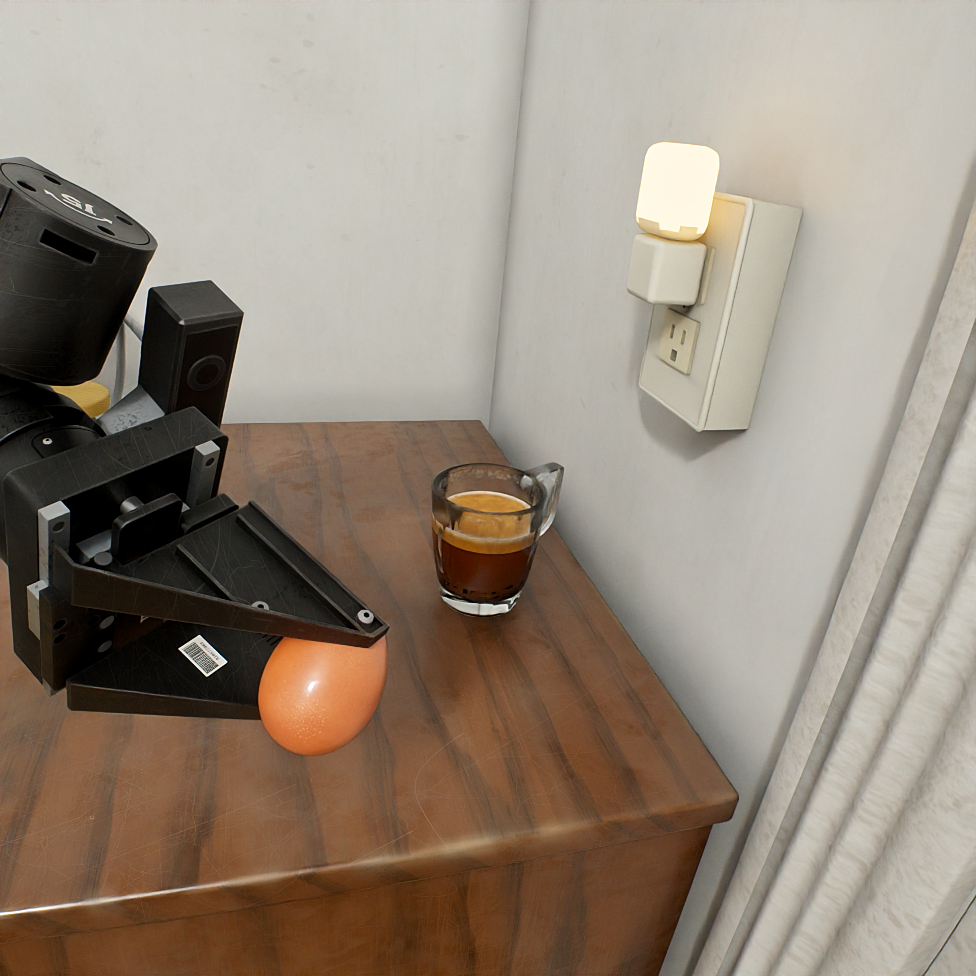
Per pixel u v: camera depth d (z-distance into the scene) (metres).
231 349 0.308
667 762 0.406
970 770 0.255
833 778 0.327
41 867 0.313
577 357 0.635
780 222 0.355
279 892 0.328
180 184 0.702
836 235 0.335
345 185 0.742
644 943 0.457
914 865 0.280
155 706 0.265
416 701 0.433
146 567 0.238
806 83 0.347
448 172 0.762
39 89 0.635
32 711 0.395
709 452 0.445
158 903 0.311
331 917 0.364
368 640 0.250
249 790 0.364
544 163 0.690
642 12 0.497
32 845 0.323
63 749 0.374
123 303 0.270
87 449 0.232
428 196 0.768
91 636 0.247
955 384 0.263
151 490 0.248
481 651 0.481
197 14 0.642
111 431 0.293
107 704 0.261
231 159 0.704
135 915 0.311
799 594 0.371
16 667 0.424
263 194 0.725
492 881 0.384
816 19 0.337
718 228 0.371
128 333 0.750
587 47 0.586
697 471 0.459
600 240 0.580
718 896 0.449
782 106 0.365
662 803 0.380
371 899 0.365
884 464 0.314
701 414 0.393
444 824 0.357
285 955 0.369
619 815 0.371
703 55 0.430
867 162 0.314
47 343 0.253
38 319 0.247
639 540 0.538
